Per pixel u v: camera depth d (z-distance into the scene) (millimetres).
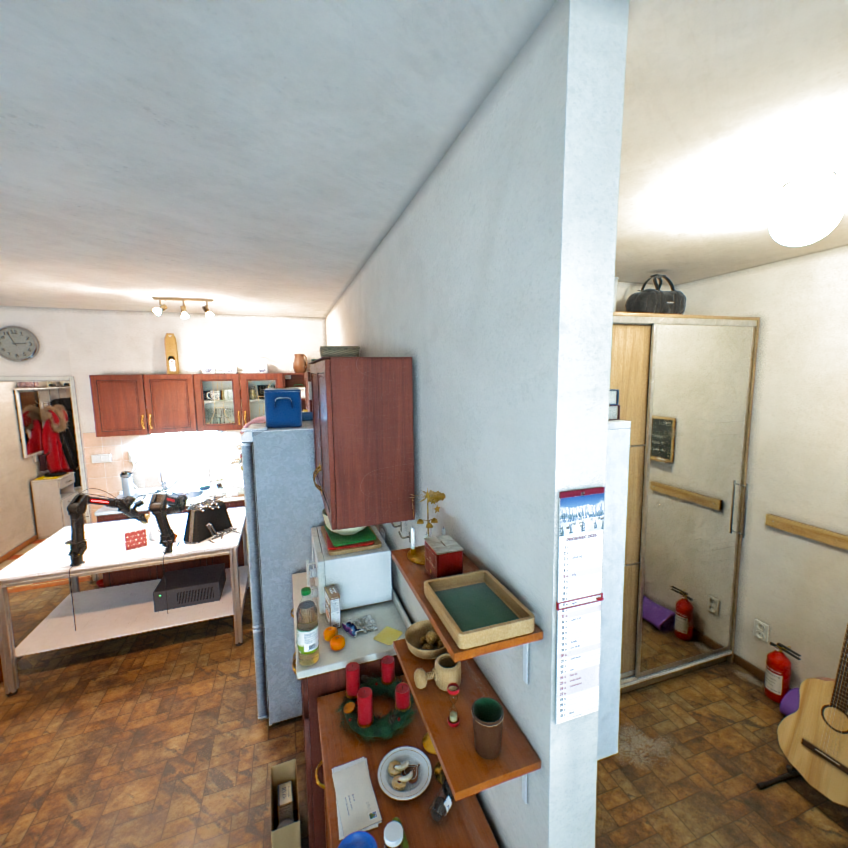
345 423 1478
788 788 2009
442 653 1166
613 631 1104
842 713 1856
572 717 849
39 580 2629
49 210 1583
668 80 916
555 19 721
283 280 2740
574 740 870
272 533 2233
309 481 2266
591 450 803
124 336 3963
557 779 866
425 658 1161
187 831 1848
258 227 1762
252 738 2294
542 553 835
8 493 4732
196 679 2743
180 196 1459
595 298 766
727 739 2262
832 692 1885
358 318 2641
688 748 2208
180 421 3918
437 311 1317
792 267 2413
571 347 761
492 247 963
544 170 767
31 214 1622
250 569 2217
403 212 1606
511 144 867
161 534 2841
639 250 2180
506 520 967
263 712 2326
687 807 1919
